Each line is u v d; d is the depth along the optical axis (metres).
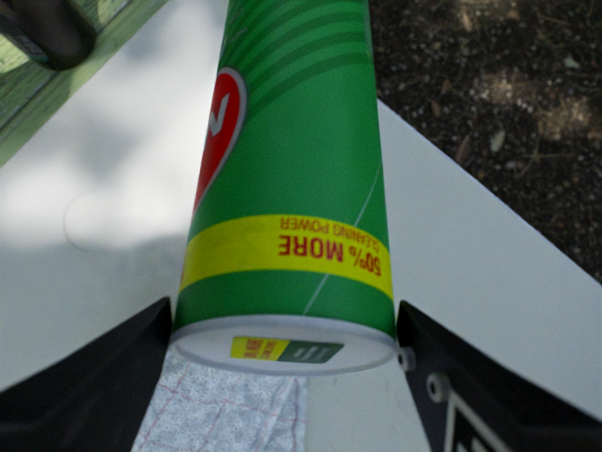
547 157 1.077
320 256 0.106
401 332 0.121
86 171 0.381
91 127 0.387
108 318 0.363
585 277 0.360
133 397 0.099
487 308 0.358
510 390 0.080
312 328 0.098
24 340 0.361
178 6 0.402
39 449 0.068
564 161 1.075
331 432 0.347
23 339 0.362
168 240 0.371
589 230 1.050
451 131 1.092
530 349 0.353
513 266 0.363
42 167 0.382
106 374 0.087
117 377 0.091
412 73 1.115
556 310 0.357
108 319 0.363
